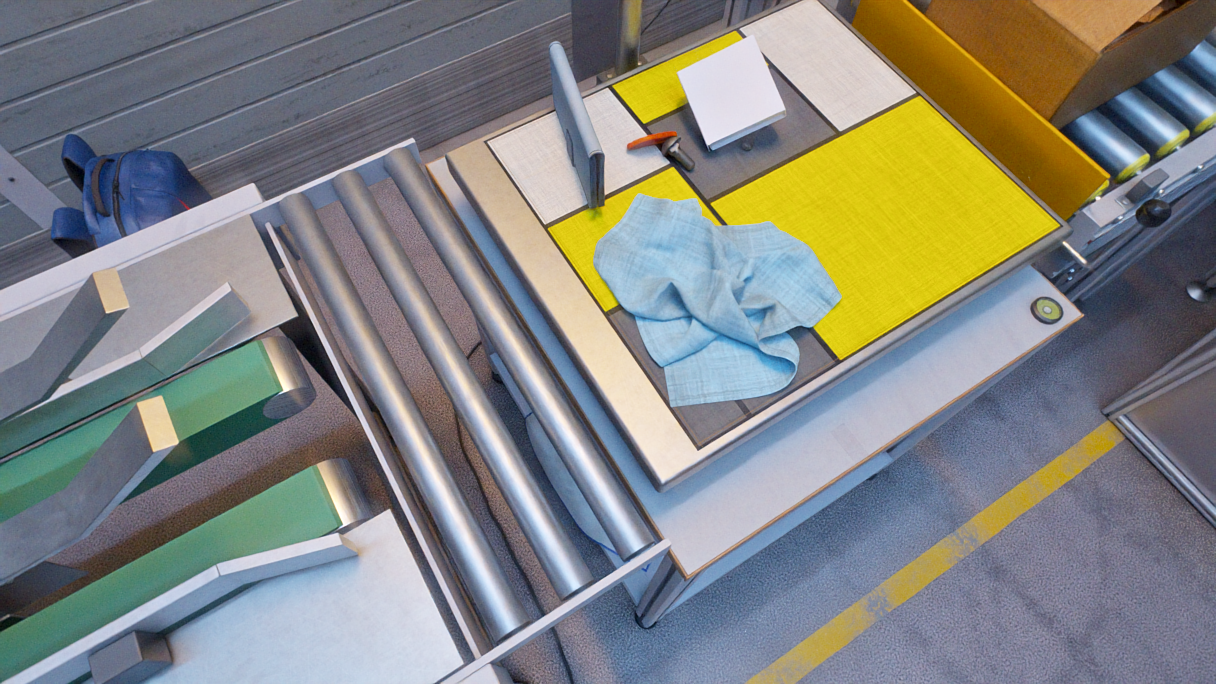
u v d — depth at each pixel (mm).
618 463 829
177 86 1467
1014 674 1404
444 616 1443
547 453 1428
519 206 869
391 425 751
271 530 695
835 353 783
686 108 942
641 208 858
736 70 869
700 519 801
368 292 1779
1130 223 979
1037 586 1479
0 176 1415
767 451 837
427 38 1702
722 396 758
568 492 1400
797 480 822
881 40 1037
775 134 923
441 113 1910
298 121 1691
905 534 1524
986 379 880
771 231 845
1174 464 1559
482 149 909
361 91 1720
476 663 651
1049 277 984
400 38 1662
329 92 1674
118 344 788
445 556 1312
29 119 1362
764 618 1446
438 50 1747
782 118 935
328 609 667
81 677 650
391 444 1408
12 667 639
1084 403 1662
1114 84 896
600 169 791
